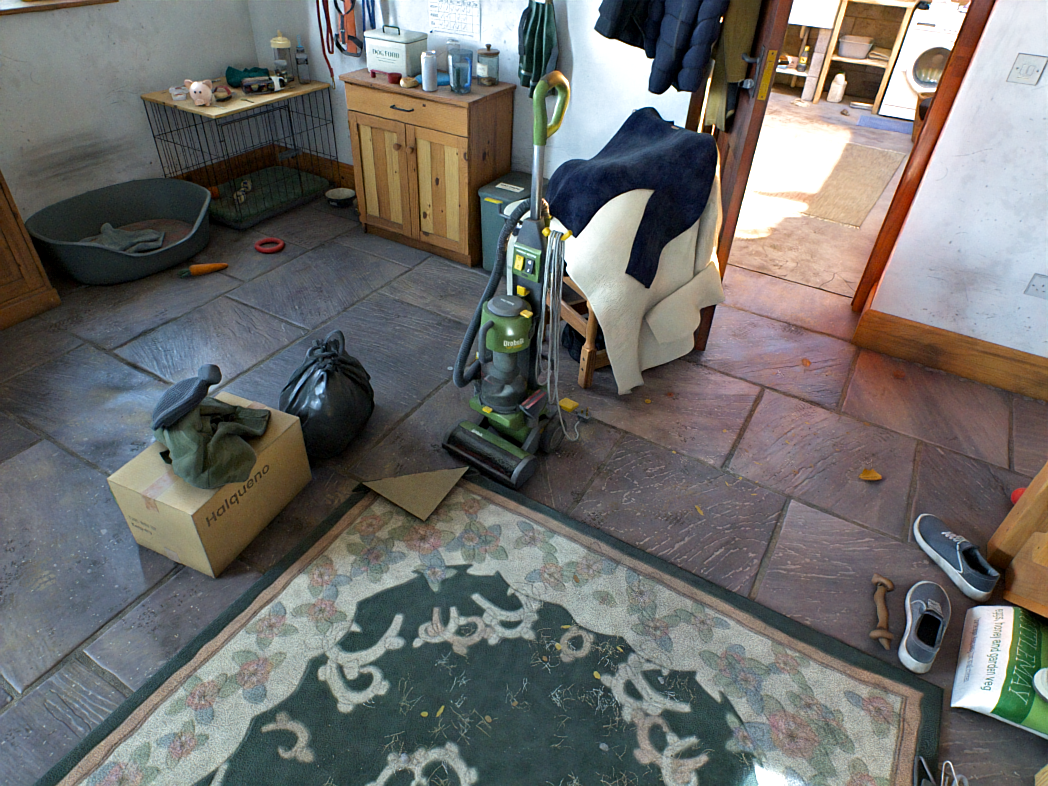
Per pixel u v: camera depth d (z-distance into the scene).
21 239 2.781
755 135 2.353
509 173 3.383
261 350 2.797
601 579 1.946
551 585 1.922
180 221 3.554
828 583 1.986
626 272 2.284
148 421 2.420
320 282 3.266
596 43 2.942
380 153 3.349
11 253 2.775
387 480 2.159
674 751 1.571
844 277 3.549
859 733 1.623
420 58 3.217
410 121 3.148
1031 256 2.530
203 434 1.788
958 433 2.566
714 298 2.611
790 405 2.657
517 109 3.299
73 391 2.534
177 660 1.695
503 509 2.142
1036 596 1.768
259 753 1.527
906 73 5.812
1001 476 2.385
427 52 2.971
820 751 1.585
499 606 1.860
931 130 2.736
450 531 2.062
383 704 1.629
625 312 2.360
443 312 3.097
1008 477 2.382
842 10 5.882
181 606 1.831
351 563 1.952
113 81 3.335
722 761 1.558
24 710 1.594
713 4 2.221
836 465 2.391
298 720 1.590
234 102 3.417
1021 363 2.719
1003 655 1.690
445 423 2.480
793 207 4.277
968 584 1.957
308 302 3.116
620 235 2.258
